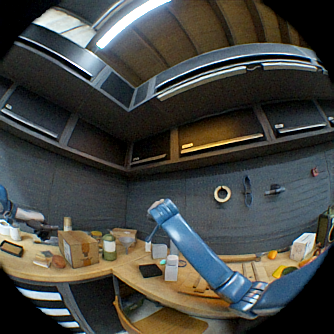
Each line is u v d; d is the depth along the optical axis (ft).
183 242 0.830
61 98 1.728
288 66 0.522
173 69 2.072
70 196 2.374
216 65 1.383
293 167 1.490
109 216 3.525
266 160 1.871
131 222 3.605
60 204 2.071
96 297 0.776
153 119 2.762
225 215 2.119
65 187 2.303
